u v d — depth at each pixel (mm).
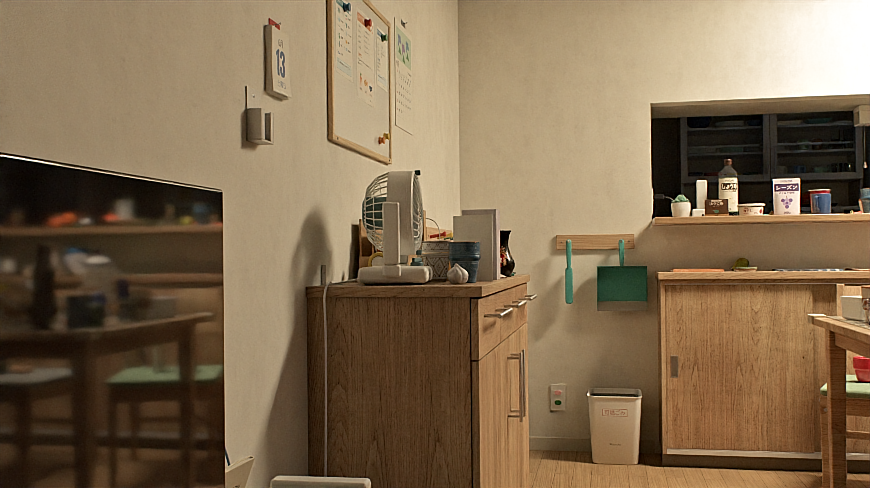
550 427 4108
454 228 2369
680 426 3733
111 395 758
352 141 2410
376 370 2021
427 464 1997
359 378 2029
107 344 753
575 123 4095
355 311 2032
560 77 4110
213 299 956
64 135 1146
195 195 917
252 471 1733
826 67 3885
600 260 4069
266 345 1812
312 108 2113
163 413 846
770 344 3666
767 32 3934
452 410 1987
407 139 3114
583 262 4084
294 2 1999
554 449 4095
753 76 3944
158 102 1387
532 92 4135
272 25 1825
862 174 5919
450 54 3994
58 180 689
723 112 4322
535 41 4134
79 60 1181
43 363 668
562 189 4105
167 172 1413
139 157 1329
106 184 755
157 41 1387
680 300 3737
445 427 1989
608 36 4069
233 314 1655
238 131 1687
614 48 4063
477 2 4188
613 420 3798
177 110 1448
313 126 2118
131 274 792
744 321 3686
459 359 1984
